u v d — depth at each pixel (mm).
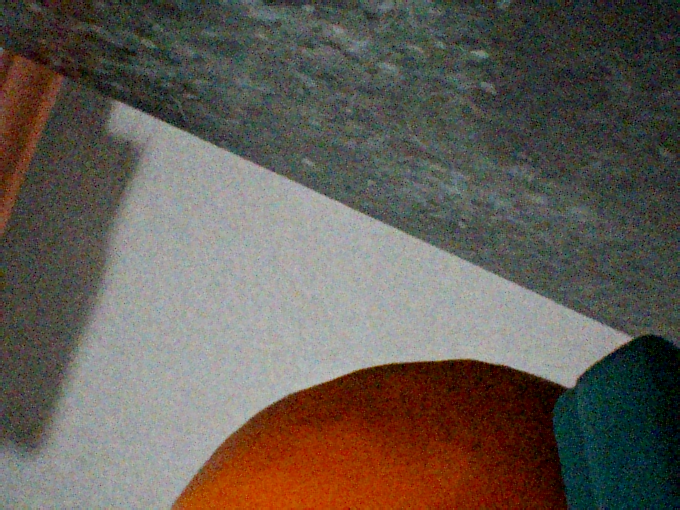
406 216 351
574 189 308
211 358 759
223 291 766
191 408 752
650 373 149
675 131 271
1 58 669
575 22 246
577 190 308
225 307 765
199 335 758
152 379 746
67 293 735
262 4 273
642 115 269
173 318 754
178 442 748
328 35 277
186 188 765
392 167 326
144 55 310
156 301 752
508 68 268
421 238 362
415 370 169
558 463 158
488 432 159
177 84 319
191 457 749
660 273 336
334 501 155
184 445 749
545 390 168
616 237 325
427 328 808
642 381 148
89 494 727
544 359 833
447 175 321
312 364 780
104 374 737
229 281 768
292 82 301
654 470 141
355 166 332
